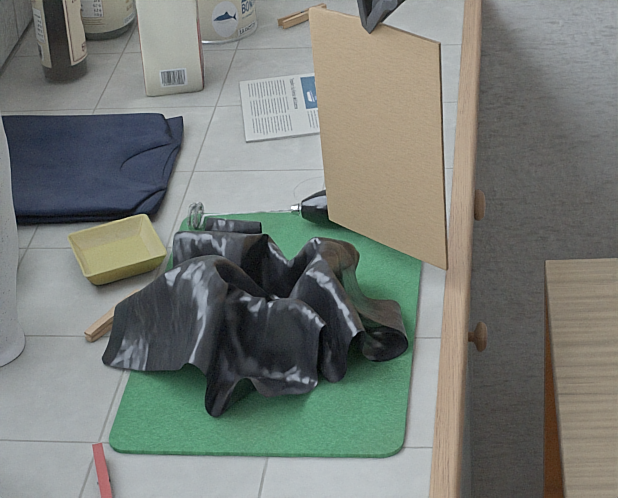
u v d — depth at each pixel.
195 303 1.335
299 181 1.670
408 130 1.409
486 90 2.139
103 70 1.948
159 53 1.845
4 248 1.372
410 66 1.375
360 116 1.443
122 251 1.568
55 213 1.623
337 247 1.415
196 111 1.829
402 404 1.325
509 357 2.332
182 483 1.269
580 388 1.508
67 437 1.331
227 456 1.293
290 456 1.285
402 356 1.383
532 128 2.156
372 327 1.394
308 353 1.351
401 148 1.424
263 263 1.452
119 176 1.691
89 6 2.000
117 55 1.982
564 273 1.679
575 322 1.601
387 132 1.428
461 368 1.367
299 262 1.421
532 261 2.252
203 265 1.355
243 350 1.375
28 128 1.779
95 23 2.009
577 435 1.449
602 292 1.643
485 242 2.248
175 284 1.362
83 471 1.291
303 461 1.280
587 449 1.431
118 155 1.729
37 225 1.638
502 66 2.119
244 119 1.795
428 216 1.437
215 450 1.294
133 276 1.539
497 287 2.279
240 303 1.373
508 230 2.234
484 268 2.268
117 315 1.428
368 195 1.482
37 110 1.869
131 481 1.276
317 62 1.451
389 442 1.284
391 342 1.398
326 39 1.430
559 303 1.632
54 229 1.628
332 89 1.453
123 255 1.562
